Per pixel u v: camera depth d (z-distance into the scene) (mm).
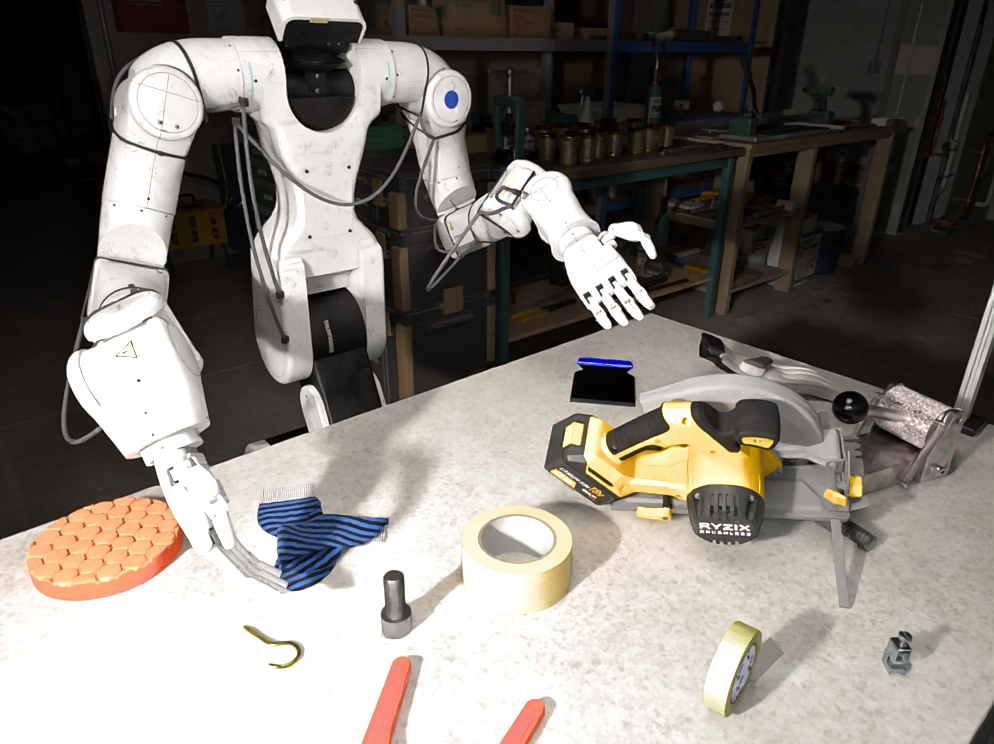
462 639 680
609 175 2839
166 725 591
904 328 3562
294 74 1068
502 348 2762
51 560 741
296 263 1166
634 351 1333
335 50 1084
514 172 1096
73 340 3302
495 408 1116
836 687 634
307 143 1094
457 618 705
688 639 683
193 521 643
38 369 3005
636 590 744
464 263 2424
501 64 5577
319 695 620
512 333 2846
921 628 700
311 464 961
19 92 13494
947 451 930
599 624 700
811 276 4266
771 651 671
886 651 653
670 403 765
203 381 2916
